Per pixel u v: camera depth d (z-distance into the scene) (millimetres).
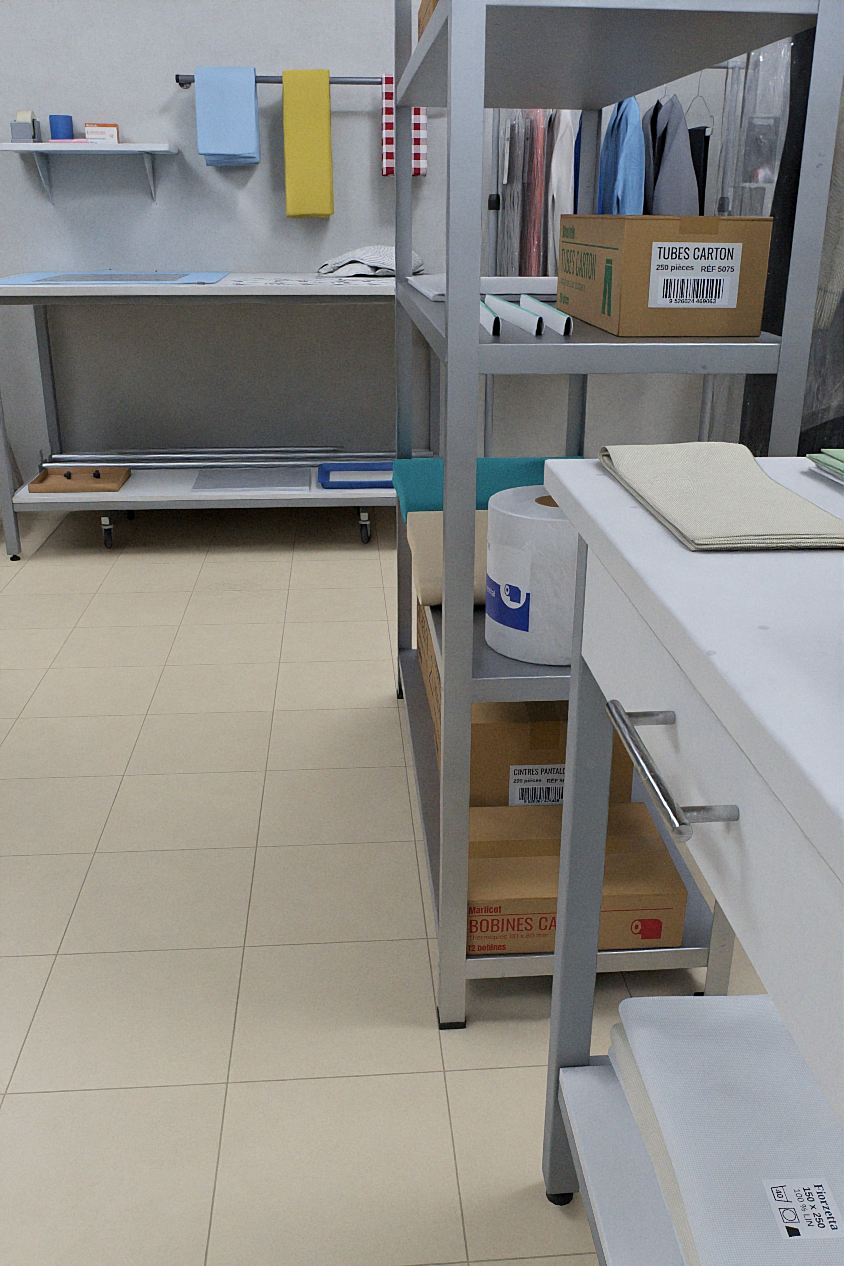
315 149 3887
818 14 1152
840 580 706
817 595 678
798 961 548
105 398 4289
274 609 3273
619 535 800
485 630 1522
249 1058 1539
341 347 4295
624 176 3646
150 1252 1247
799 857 544
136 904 1879
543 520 1375
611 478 971
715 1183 975
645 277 1304
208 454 4184
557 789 1789
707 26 1239
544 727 1747
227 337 4245
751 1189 968
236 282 3569
